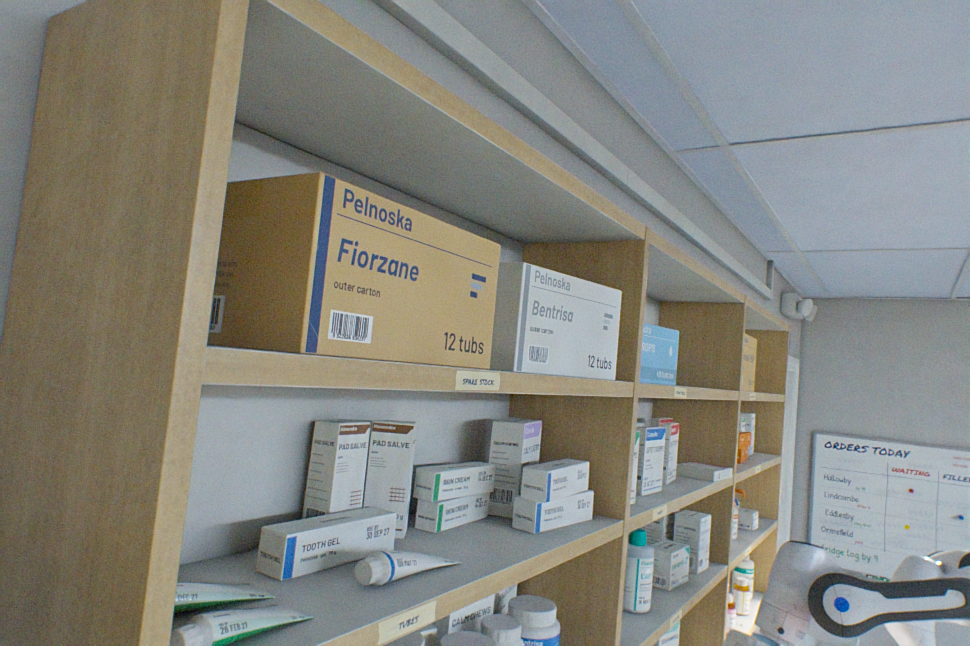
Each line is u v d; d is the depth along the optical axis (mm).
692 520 1449
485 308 651
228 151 376
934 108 1323
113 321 392
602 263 1002
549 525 840
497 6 1004
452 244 598
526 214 879
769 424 2165
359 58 464
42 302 444
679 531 1463
